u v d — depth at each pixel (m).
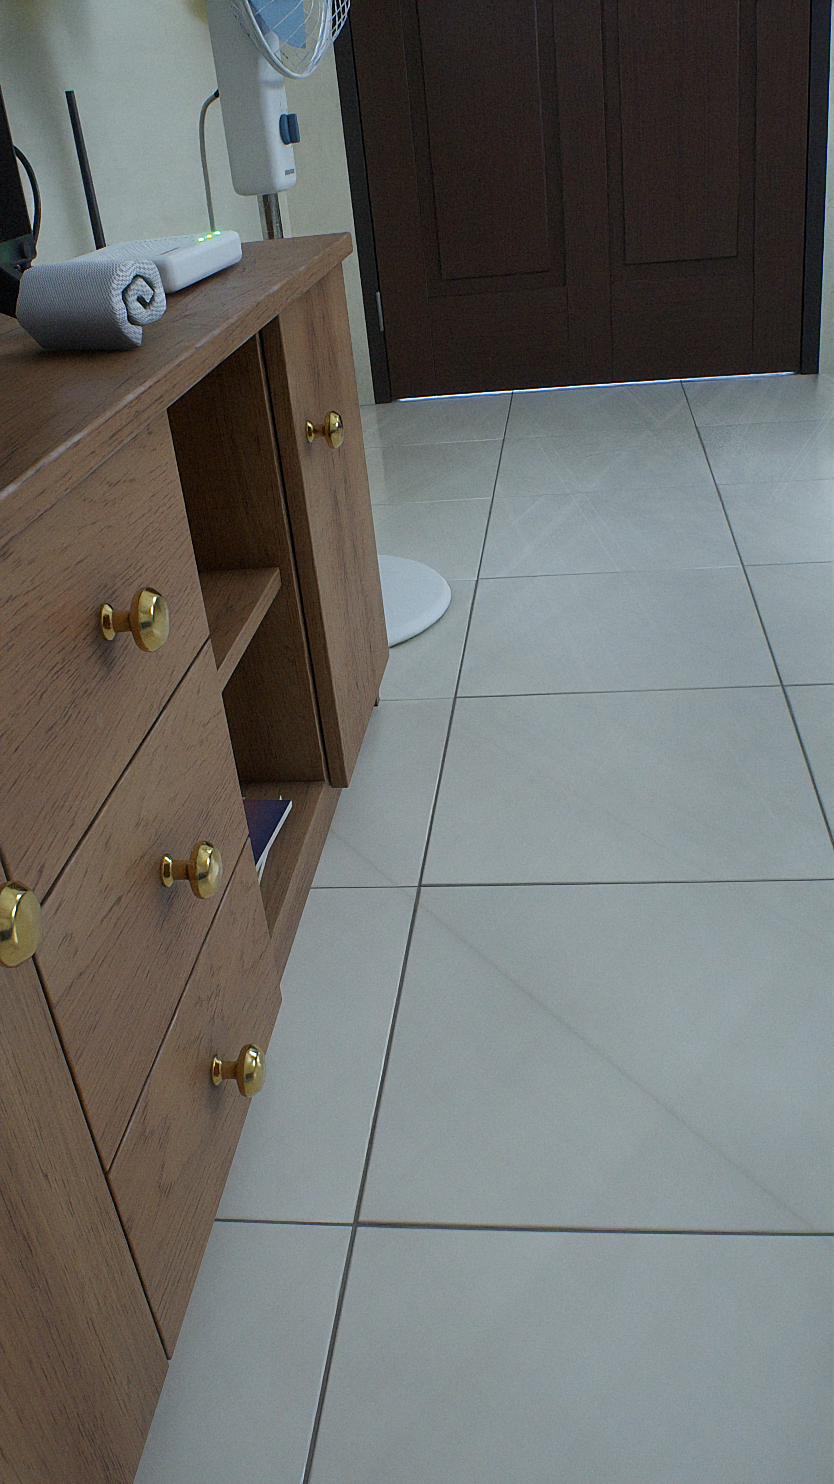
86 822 0.607
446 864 1.217
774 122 2.569
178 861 0.712
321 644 1.168
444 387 2.940
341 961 1.100
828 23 2.463
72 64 1.596
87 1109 0.595
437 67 2.602
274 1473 0.689
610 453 2.408
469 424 2.716
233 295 0.945
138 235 1.830
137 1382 0.640
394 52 2.591
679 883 1.149
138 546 0.688
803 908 1.096
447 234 2.771
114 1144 0.625
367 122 2.668
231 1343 0.768
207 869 0.697
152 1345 0.664
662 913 1.112
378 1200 0.858
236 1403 0.731
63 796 0.581
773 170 2.616
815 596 1.698
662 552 1.905
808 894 1.113
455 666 1.617
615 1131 0.891
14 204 0.919
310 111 2.670
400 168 2.708
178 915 0.734
